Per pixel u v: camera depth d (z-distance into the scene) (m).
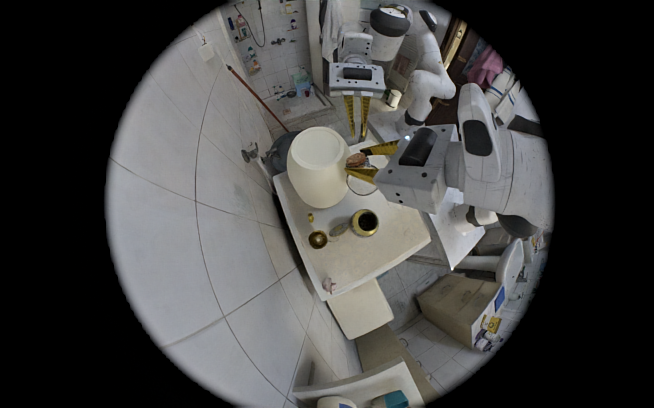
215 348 0.078
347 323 0.670
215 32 0.251
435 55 0.279
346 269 0.506
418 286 1.169
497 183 0.064
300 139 0.316
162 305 0.053
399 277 1.233
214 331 0.098
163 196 0.112
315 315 0.475
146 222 0.075
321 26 0.766
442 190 0.126
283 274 0.420
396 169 0.158
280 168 0.956
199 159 0.217
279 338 0.207
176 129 0.148
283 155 0.967
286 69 1.592
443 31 0.473
